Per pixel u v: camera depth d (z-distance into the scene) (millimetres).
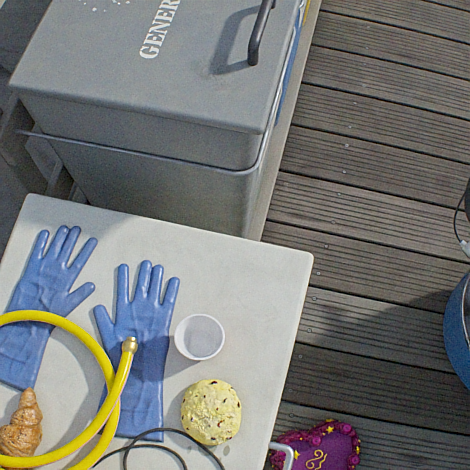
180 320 956
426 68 1767
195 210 1241
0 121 1002
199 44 910
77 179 1224
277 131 1634
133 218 1015
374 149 1663
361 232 1578
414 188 1623
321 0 1855
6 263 985
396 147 1675
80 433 890
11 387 913
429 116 1705
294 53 1562
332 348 1474
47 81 887
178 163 1017
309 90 1730
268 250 997
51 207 1021
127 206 1314
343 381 1442
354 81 1743
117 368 919
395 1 1861
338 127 1687
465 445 1384
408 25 1825
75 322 952
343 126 1688
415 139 1677
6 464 819
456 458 1373
